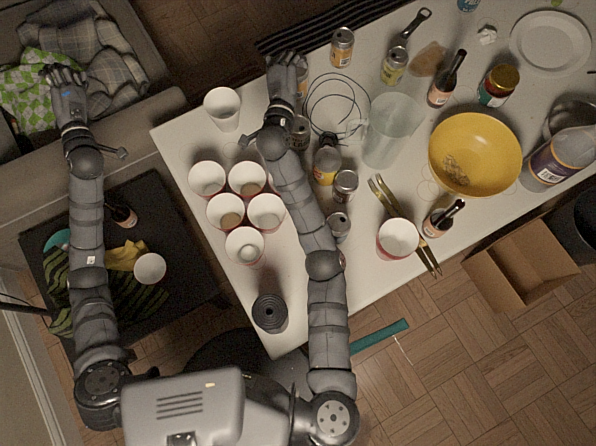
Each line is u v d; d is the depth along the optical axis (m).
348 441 0.861
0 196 1.416
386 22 1.469
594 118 1.319
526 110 1.383
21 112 1.729
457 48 1.443
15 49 1.798
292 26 2.332
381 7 2.368
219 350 1.640
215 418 0.647
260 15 2.361
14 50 1.796
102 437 1.802
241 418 0.672
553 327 1.928
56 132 1.700
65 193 1.504
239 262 1.222
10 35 1.814
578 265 1.854
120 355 0.966
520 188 1.312
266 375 1.619
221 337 1.655
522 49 1.427
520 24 1.435
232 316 1.932
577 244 1.698
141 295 1.504
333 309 0.975
